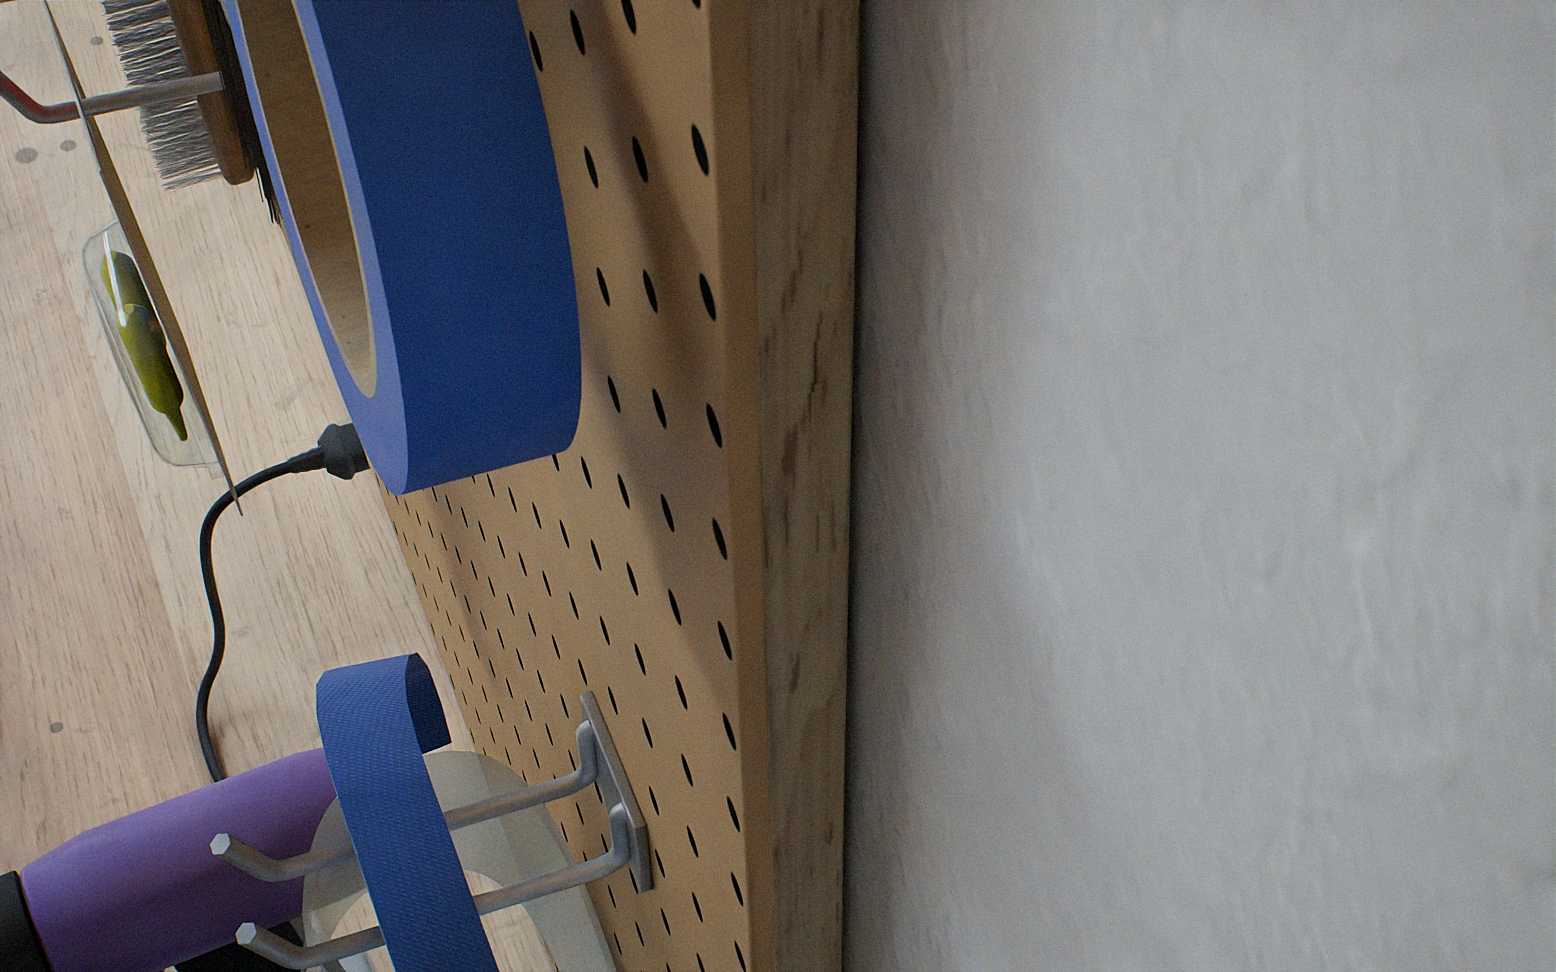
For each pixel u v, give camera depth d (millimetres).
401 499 919
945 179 292
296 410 1331
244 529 1286
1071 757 313
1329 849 243
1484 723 204
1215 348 233
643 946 606
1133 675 282
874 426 355
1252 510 236
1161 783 284
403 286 331
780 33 294
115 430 1325
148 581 1268
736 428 331
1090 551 283
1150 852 295
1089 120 245
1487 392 188
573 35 350
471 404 349
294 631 1249
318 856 548
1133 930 311
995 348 293
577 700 584
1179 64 222
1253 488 234
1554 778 196
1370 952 241
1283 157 208
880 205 320
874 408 352
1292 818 250
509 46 326
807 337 339
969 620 338
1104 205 248
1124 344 254
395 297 332
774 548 373
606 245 374
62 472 1309
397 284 331
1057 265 265
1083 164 250
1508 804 205
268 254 1396
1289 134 206
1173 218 233
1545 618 190
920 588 358
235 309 1373
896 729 397
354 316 403
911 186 305
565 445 374
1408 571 209
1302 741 241
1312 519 224
